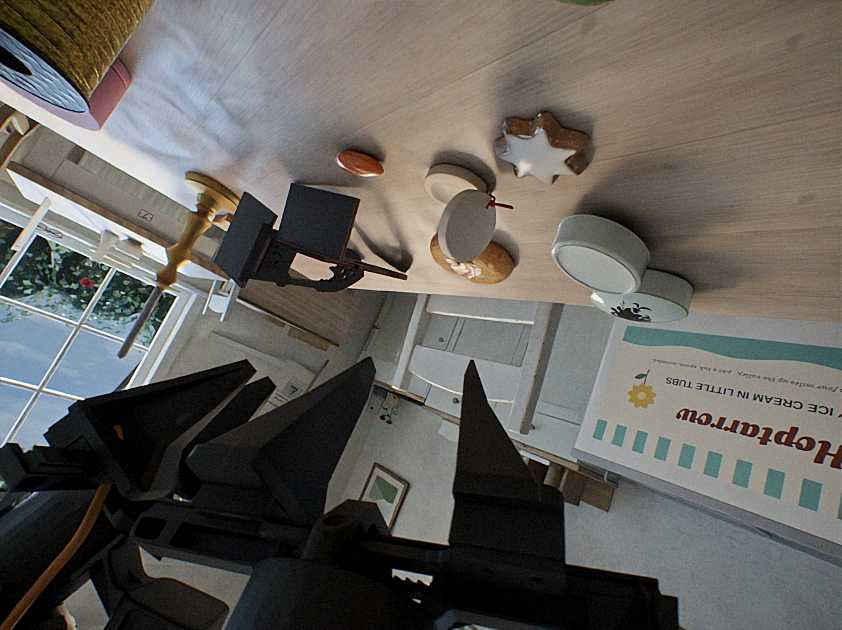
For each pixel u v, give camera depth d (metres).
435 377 0.867
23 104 0.598
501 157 0.273
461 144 0.293
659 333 1.530
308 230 0.455
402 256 0.564
